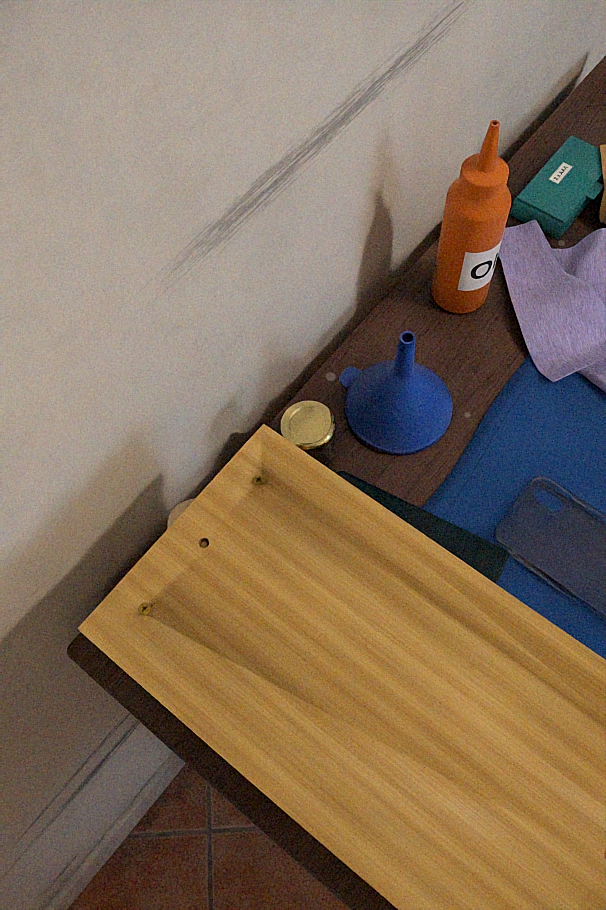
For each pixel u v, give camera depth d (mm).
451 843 408
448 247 664
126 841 1227
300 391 705
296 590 475
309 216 589
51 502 522
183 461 652
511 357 710
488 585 471
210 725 442
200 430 645
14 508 490
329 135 545
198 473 691
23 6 300
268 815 547
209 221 487
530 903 393
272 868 1200
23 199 356
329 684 449
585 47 899
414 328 729
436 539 613
